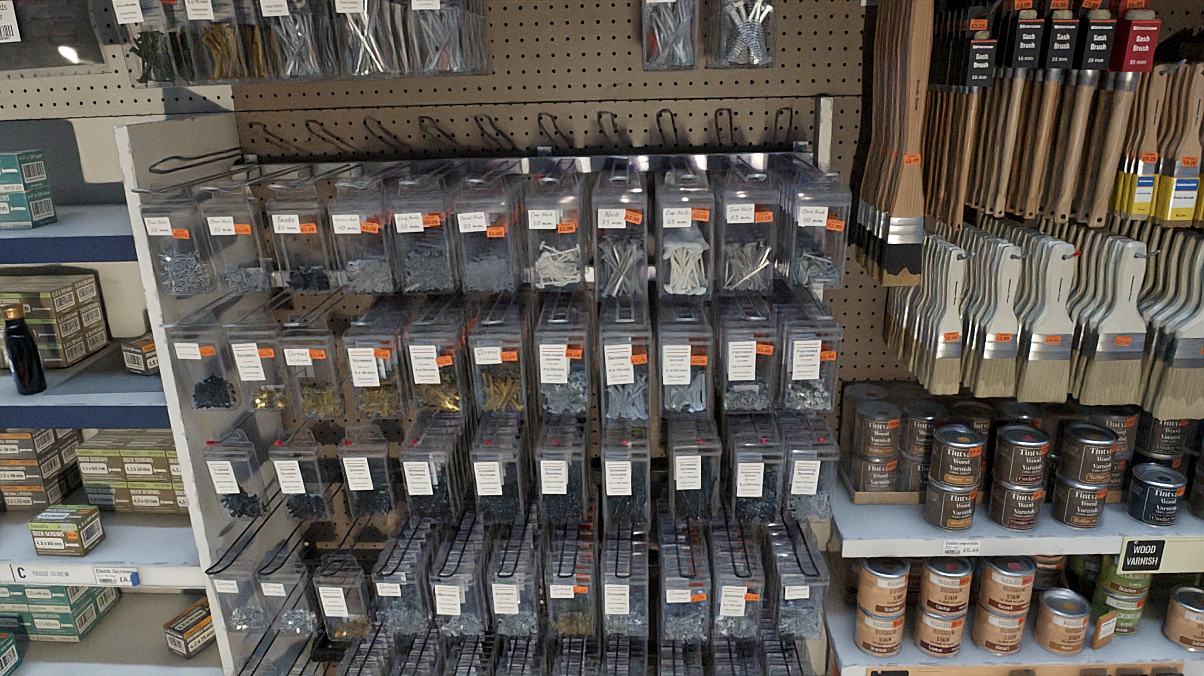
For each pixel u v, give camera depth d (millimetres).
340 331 1468
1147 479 1244
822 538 1558
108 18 1318
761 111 1325
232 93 1348
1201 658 1239
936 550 1249
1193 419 1306
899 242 1123
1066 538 1234
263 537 1442
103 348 1448
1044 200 1170
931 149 1225
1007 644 1260
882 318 1422
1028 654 1268
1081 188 1167
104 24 1321
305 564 1550
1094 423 1267
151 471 1404
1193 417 1175
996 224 1301
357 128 1358
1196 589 1290
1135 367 1166
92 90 1354
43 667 1442
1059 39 1017
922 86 1061
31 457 1409
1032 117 1091
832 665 1566
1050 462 1323
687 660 1273
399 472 1482
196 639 1472
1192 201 1084
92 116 1387
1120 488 1326
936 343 1170
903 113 1094
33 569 1287
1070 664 1244
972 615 1365
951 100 1134
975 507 1326
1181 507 1301
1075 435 1230
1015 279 1134
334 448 1540
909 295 1295
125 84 1349
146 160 1107
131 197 1090
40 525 1284
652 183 1367
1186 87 1058
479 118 1346
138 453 1395
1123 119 1048
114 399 1214
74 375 1316
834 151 1340
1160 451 1303
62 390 1252
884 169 1157
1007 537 1240
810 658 1643
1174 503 1231
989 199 1131
